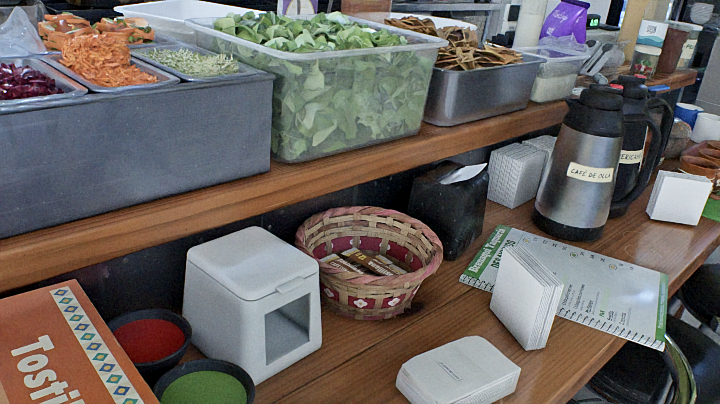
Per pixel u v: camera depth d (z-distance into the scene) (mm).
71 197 561
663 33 1636
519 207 1124
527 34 1603
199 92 619
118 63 626
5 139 498
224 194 672
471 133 1001
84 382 403
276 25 812
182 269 705
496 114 1081
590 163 957
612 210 1108
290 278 616
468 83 968
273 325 718
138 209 612
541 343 725
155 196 629
